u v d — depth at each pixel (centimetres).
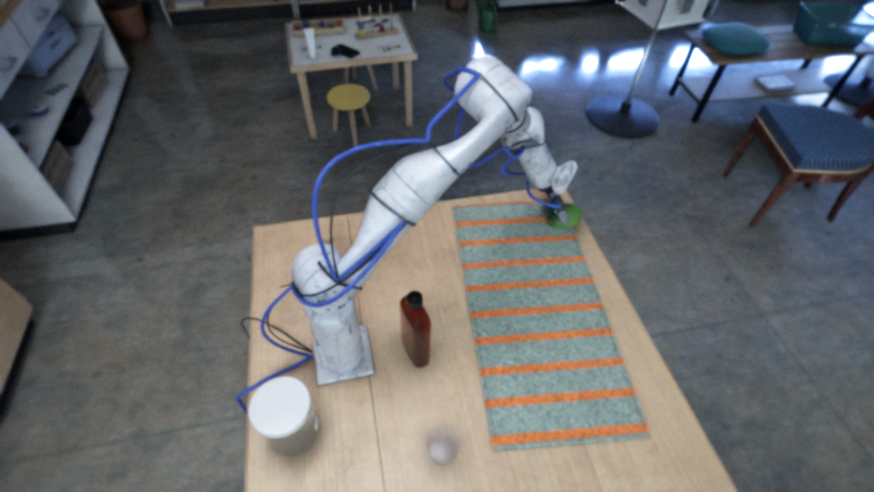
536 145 106.5
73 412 186.6
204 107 318.3
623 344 110.5
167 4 383.0
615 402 101.1
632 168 289.4
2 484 169.7
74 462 175.0
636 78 300.2
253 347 107.6
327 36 282.3
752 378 203.2
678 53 381.6
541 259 125.6
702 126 319.0
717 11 433.0
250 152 289.8
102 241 242.2
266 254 124.8
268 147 293.3
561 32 399.4
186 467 174.9
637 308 224.5
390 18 281.5
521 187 276.1
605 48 383.8
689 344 213.0
